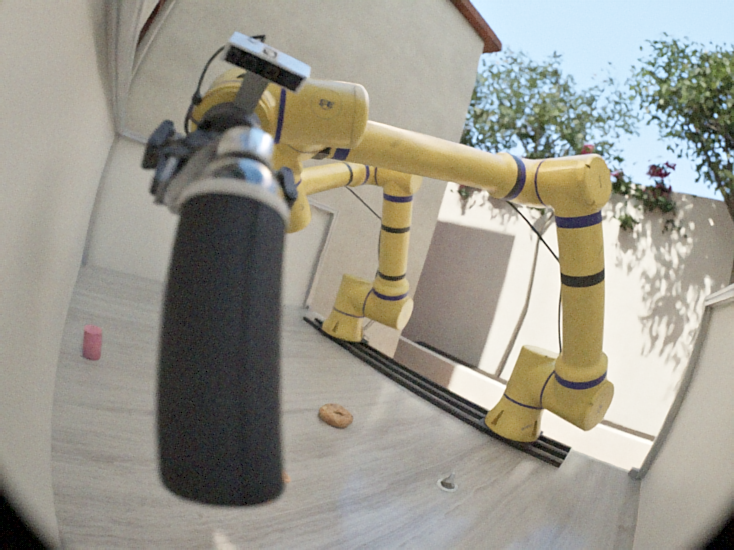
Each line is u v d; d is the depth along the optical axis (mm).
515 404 900
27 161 141
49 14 82
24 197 154
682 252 2296
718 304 558
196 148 246
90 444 338
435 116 2656
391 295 1408
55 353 439
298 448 625
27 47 77
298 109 421
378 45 2140
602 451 1934
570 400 723
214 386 131
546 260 3333
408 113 2446
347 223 2250
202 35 1381
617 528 404
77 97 228
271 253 180
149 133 1330
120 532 213
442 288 4158
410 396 1118
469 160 683
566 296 714
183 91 1398
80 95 237
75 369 495
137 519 255
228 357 140
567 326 726
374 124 615
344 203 2205
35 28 75
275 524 376
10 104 84
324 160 2042
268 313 166
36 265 235
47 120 159
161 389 130
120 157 1171
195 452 114
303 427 720
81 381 474
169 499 330
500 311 3553
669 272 2359
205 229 163
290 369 1045
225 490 109
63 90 171
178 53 1326
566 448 841
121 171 1187
